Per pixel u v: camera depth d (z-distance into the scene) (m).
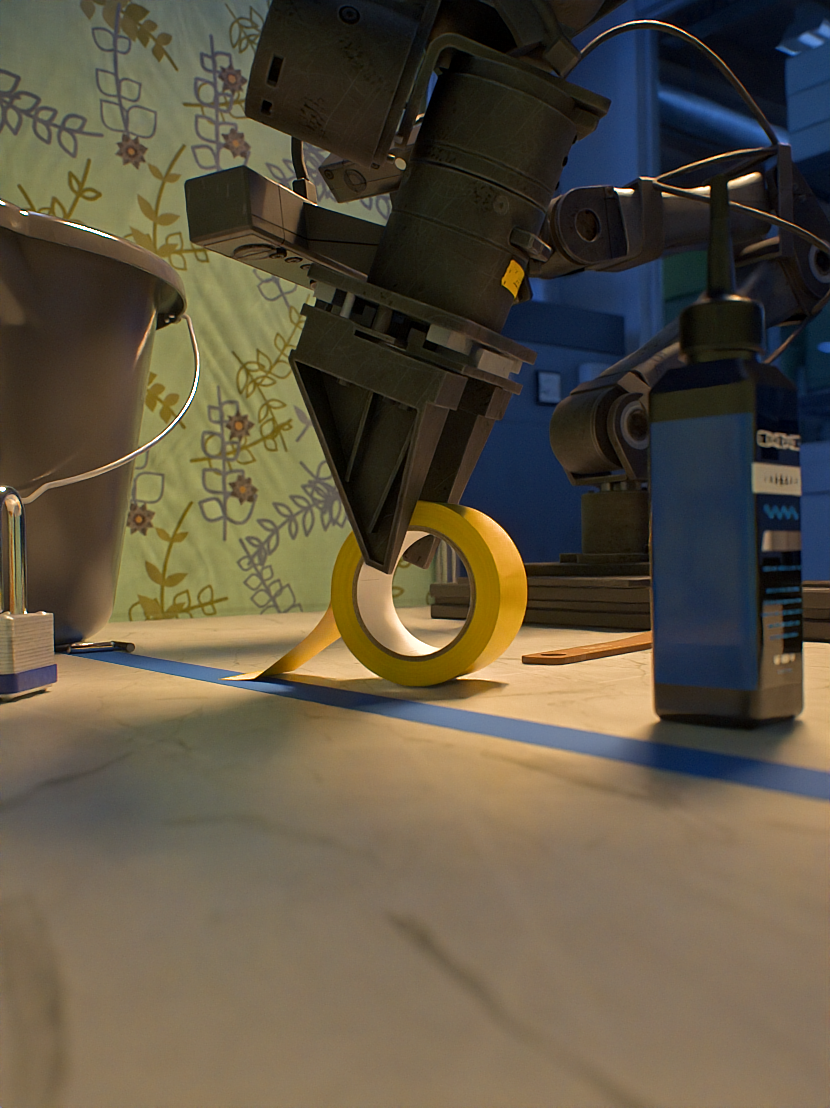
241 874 0.190
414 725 0.353
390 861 0.196
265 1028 0.128
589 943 0.153
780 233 0.906
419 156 0.439
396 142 0.445
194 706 0.409
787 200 0.908
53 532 0.627
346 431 0.461
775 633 0.332
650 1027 0.126
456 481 0.487
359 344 0.433
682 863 0.192
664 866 0.190
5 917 0.170
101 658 0.616
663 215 0.854
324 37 0.411
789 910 0.166
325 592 1.109
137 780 0.273
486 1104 0.109
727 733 0.325
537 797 0.245
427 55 0.426
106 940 0.158
